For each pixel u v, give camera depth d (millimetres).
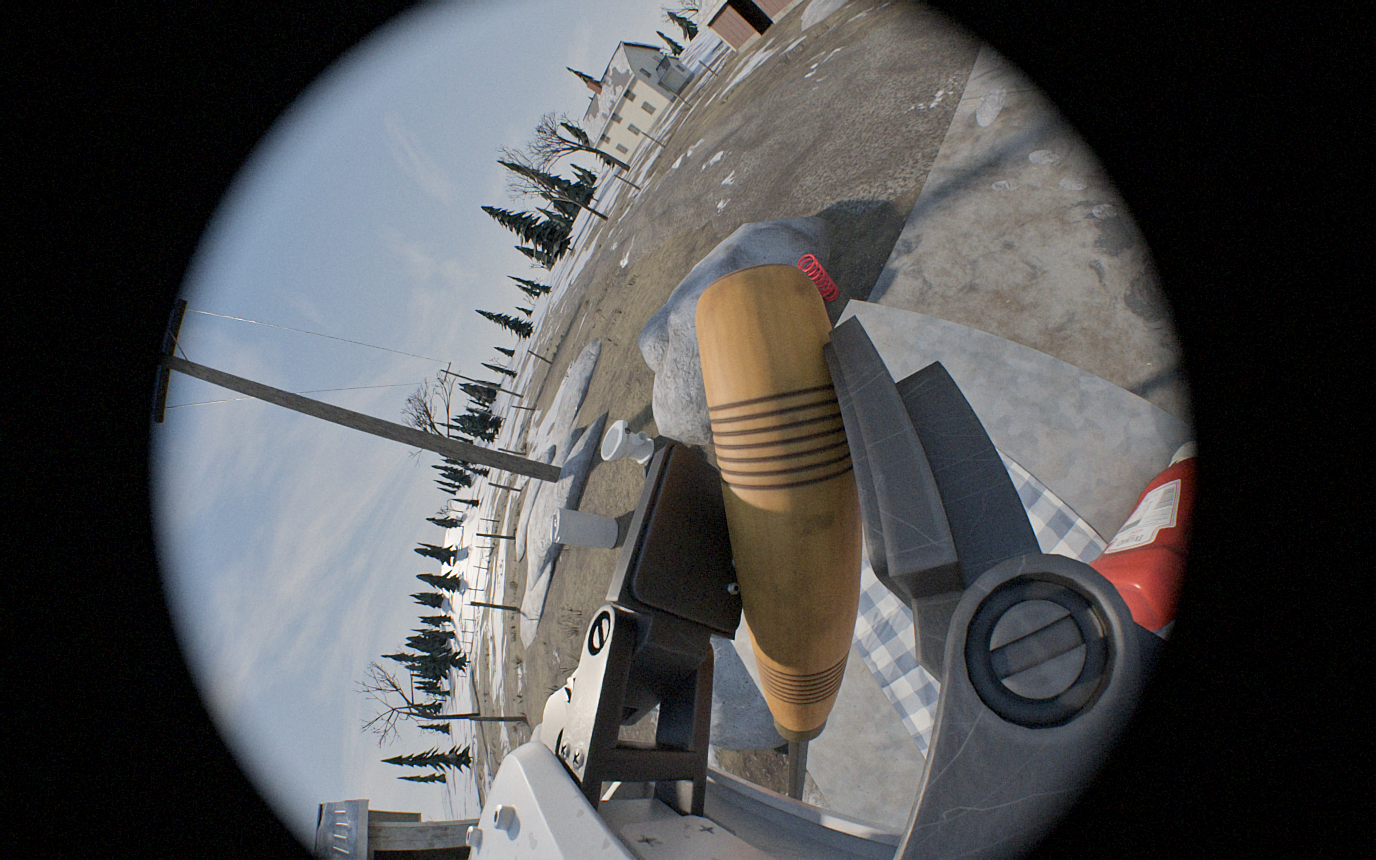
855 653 269
